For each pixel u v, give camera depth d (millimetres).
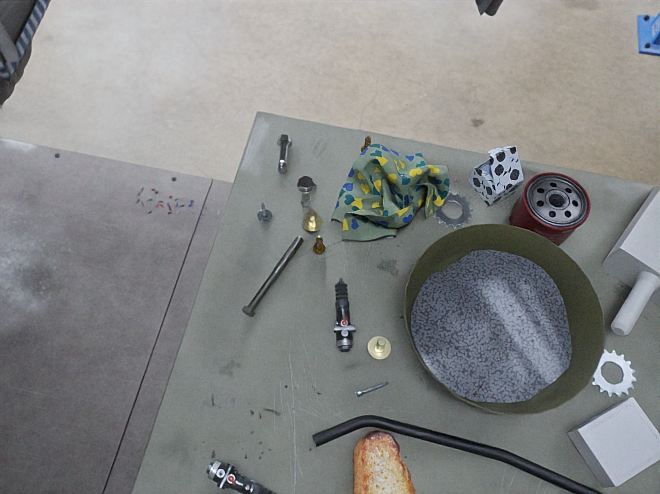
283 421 785
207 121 1811
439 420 789
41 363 1393
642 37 1979
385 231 891
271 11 2020
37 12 573
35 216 1566
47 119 1804
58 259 1512
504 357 784
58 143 1766
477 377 771
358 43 1962
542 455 771
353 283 874
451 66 1924
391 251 898
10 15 539
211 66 1908
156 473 754
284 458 764
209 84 1875
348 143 985
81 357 1401
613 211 935
